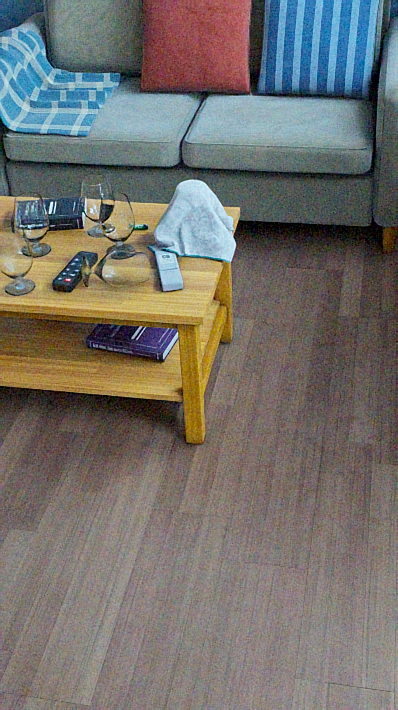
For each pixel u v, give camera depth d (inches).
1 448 91.28
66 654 70.97
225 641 71.30
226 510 82.88
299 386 97.40
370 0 115.16
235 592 75.19
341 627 71.89
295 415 93.47
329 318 107.84
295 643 70.86
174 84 123.11
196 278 85.08
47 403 96.92
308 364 100.56
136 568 77.76
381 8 120.19
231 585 75.80
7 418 95.14
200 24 119.20
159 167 118.01
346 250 120.94
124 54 128.35
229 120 116.45
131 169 118.22
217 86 122.16
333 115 116.52
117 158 115.76
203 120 117.28
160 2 119.95
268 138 111.93
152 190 119.13
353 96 119.87
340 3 115.25
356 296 111.54
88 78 128.36
